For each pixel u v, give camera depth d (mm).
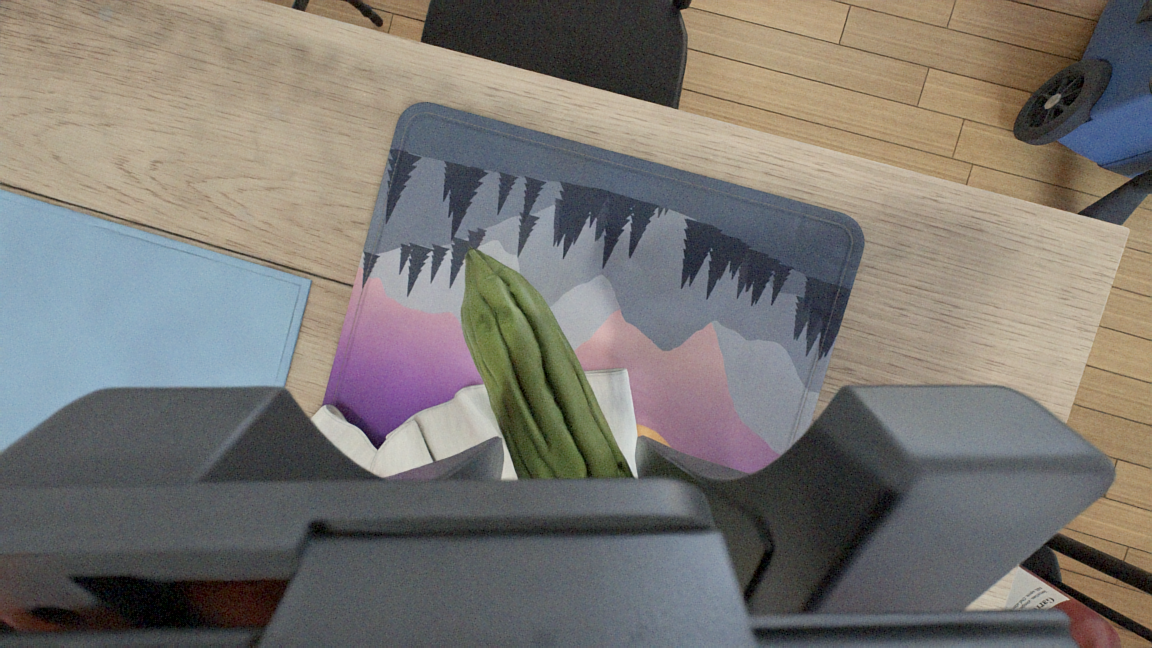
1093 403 981
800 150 268
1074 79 880
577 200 273
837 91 995
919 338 266
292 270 288
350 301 283
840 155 266
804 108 1000
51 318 294
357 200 283
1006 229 262
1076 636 428
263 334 287
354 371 284
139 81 289
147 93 289
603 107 273
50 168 294
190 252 288
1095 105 814
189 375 290
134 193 291
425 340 281
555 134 275
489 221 277
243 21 285
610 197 272
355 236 284
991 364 264
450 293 279
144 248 290
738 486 68
